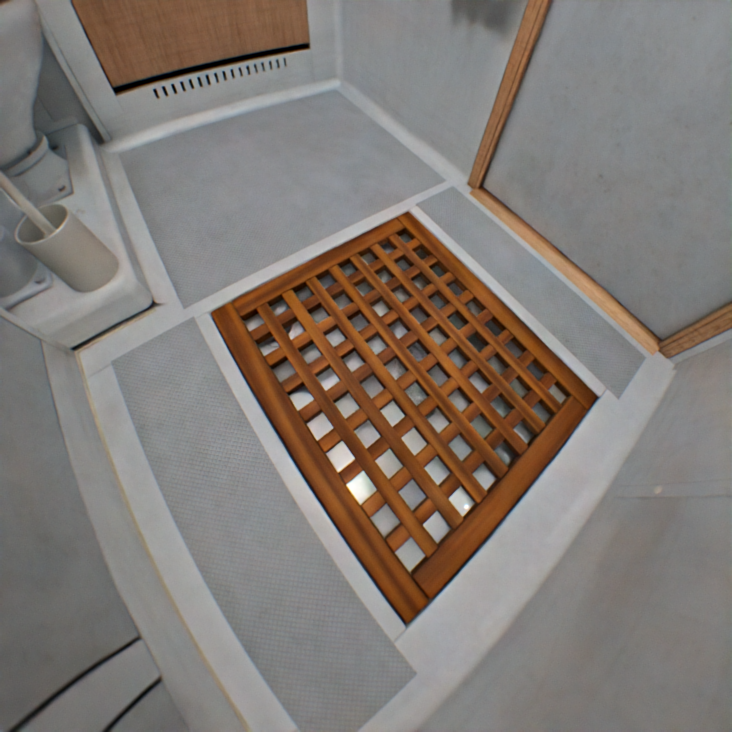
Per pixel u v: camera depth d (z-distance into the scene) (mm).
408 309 640
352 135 932
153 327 535
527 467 507
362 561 407
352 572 397
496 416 548
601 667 229
